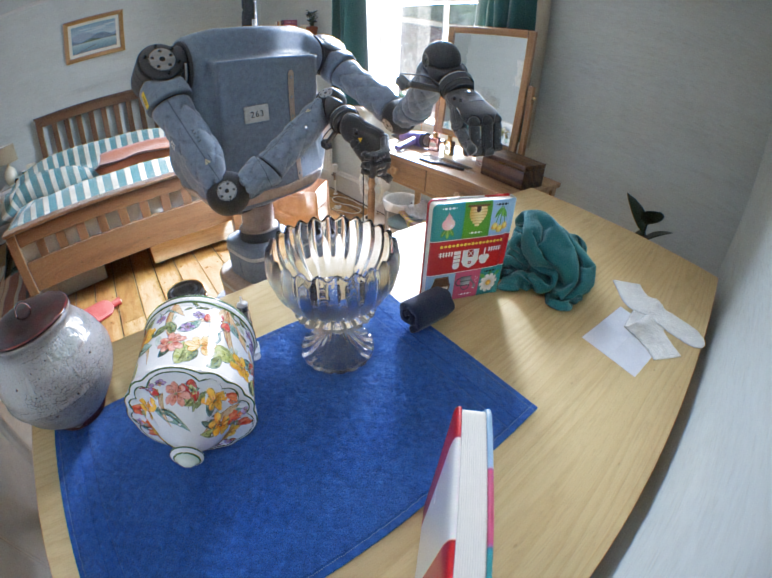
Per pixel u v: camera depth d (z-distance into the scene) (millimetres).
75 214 1586
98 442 407
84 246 1698
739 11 650
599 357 585
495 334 633
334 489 398
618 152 1367
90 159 2175
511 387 530
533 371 561
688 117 1052
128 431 430
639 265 860
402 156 1636
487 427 251
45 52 2041
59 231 1561
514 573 315
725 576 115
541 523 361
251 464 416
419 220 1757
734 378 357
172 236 2056
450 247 631
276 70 760
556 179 1674
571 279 680
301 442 448
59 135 2566
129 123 2968
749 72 751
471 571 170
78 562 266
